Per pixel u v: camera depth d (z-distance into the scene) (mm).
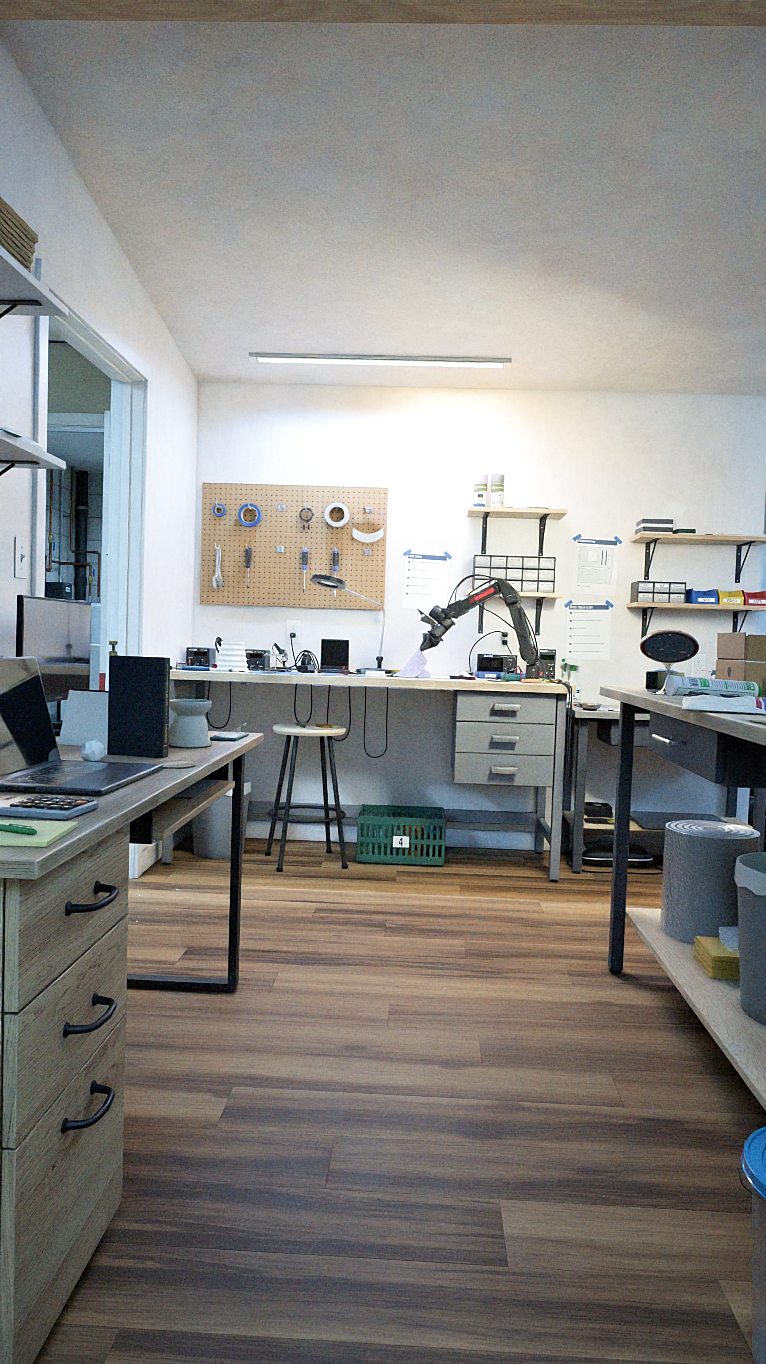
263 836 4535
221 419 4460
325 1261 1476
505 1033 2366
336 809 4015
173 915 3259
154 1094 1991
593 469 4400
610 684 4445
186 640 4414
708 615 4411
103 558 4059
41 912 1181
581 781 4034
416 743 4497
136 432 3639
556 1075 2144
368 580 4446
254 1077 2084
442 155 2753
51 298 2040
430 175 2848
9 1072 1125
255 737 2489
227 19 2133
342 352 4082
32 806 1337
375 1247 1514
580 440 4396
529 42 2316
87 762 1817
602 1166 1774
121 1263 1455
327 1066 2150
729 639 2591
